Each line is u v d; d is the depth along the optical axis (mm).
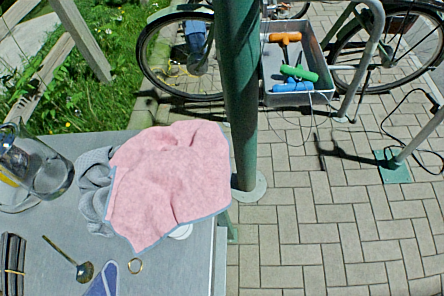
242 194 1246
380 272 967
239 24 451
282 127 1462
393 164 1177
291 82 543
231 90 619
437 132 1309
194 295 287
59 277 312
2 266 282
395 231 1052
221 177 375
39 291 302
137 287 298
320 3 2253
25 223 366
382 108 1454
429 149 1256
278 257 1066
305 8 1914
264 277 1027
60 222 361
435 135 1300
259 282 1021
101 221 345
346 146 1336
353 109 1475
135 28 2165
